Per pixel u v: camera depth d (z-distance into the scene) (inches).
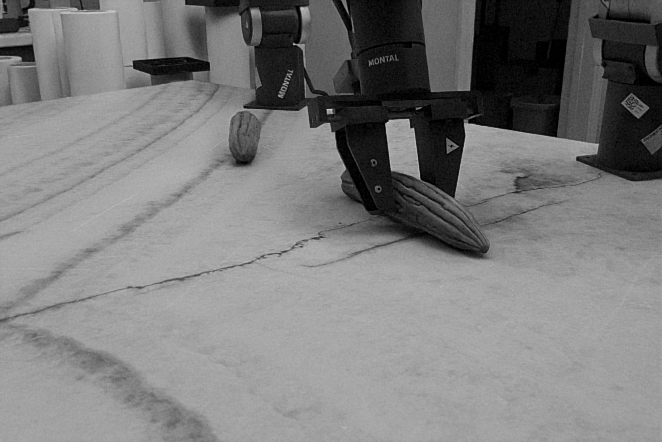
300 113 40.23
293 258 19.93
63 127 36.95
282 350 15.10
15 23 93.67
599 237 21.36
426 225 20.99
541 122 125.00
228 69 73.30
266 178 27.65
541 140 33.54
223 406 13.17
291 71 40.96
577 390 13.61
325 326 16.11
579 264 19.42
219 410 13.05
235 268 19.29
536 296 17.53
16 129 36.55
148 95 46.38
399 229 22.12
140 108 41.98
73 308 17.04
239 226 22.46
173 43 77.59
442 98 22.71
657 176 27.22
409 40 21.52
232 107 42.12
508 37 194.53
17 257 20.12
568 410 12.99
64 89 68.25
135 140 34.01
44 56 67.21
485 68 198.75
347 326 16.11
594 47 28.42
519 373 14.19
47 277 18.79
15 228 22.40
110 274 18.95
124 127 36.87
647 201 24.65
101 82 62.58
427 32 81.99
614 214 23.36
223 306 17.10
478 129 35.93
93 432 12.45
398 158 30.48
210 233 21.87
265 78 40.89
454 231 20.08
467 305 17.08
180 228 22.32
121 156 31.07
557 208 23.98
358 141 21.35
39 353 15.04
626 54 26.85
